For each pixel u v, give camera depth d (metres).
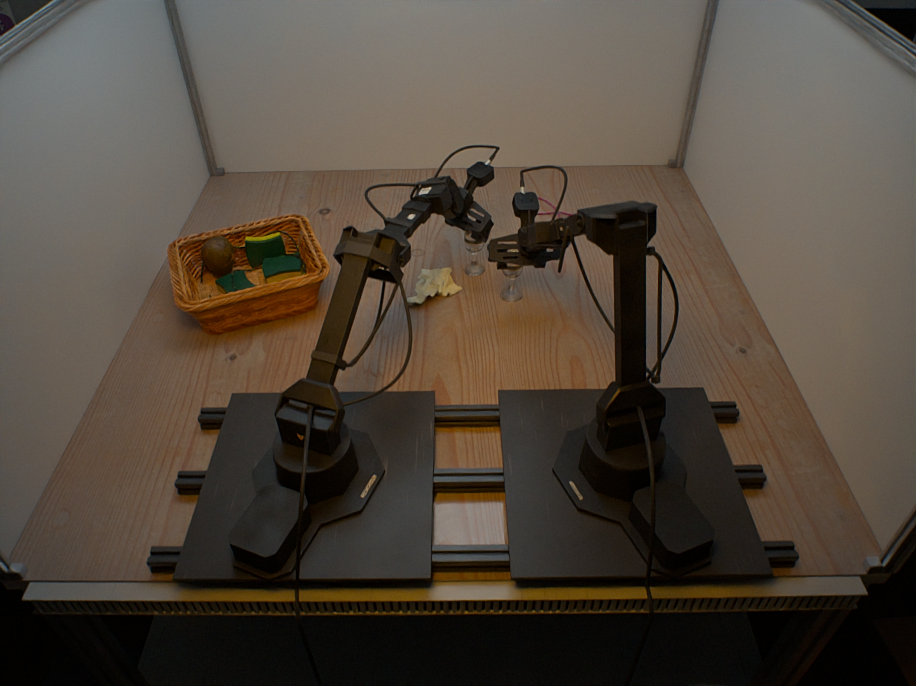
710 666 1.468
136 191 1.551
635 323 0.997
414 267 1.655
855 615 1.783
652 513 0.905
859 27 1.069
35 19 1.162
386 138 1.962
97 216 1.380
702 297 1.546
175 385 1.374
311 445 1.081
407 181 1.968
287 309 1.518
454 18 1.748
